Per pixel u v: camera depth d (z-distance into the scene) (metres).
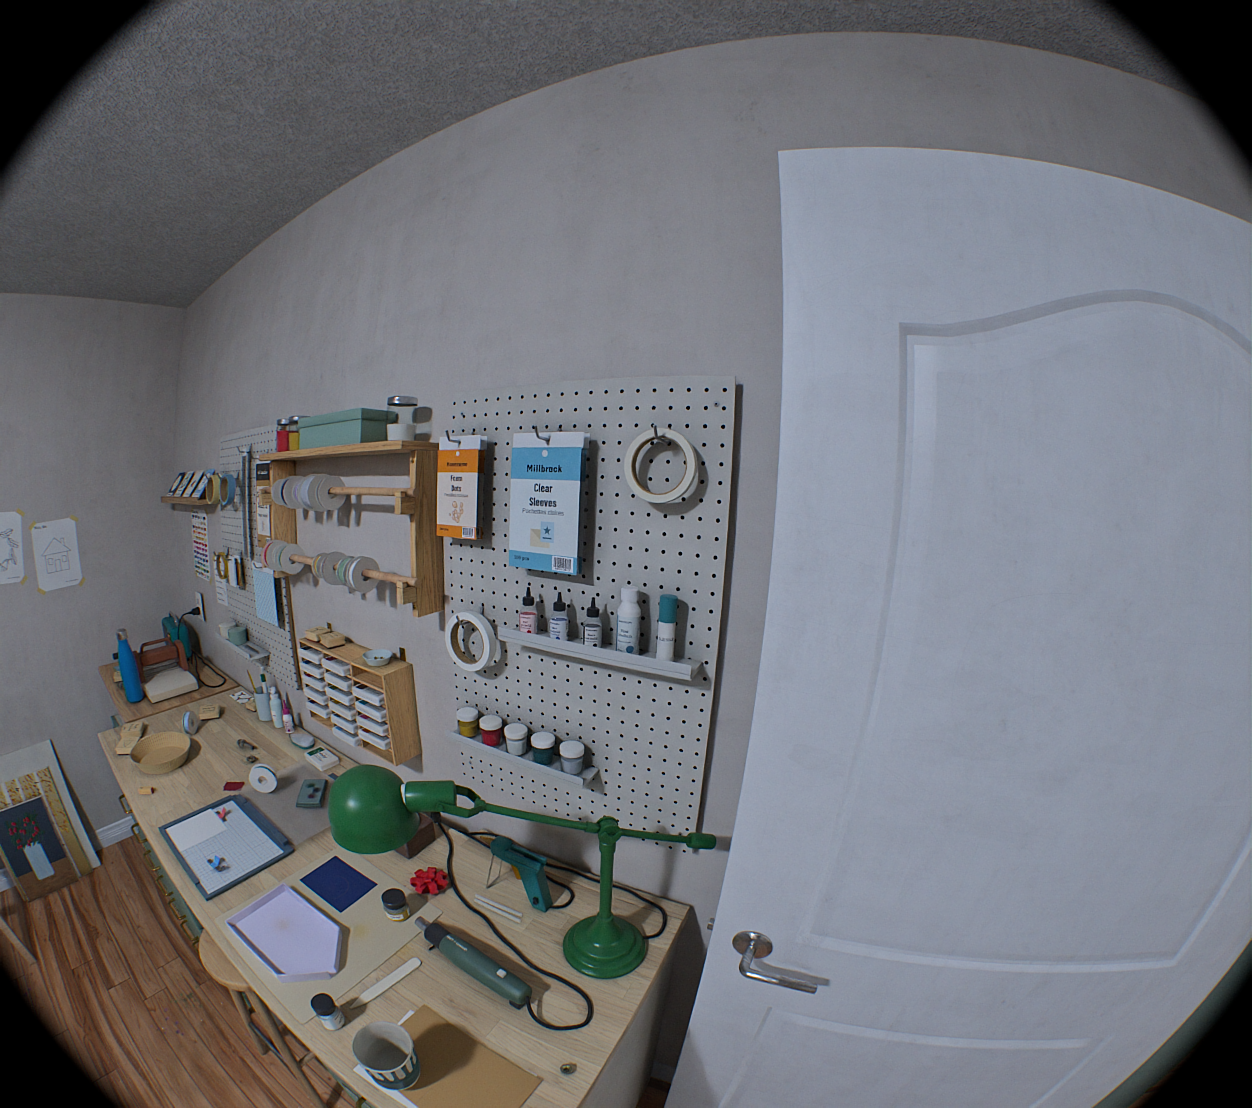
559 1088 0.415
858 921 0.523
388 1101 0.343
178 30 0.253
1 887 0.626
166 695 1.225
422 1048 0.441
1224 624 0.284
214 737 1.103
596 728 0.798
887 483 0.458
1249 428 0.241
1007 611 0.418
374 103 0.653
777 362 0.625
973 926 0.450
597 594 0.761
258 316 1.160
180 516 1.615
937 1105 0.467
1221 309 0.231
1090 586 0.371
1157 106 0.245
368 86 0.595
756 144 0.569
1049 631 0.397
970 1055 0.443
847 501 0.480
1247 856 0.237
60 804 1.009
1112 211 0.277
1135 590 0.344
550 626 0.754
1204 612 0.299
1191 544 0.303
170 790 0.823
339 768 1.110
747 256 0.613
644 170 0.646
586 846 0.882
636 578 0.730
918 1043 0.488
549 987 0.592
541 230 0.735
